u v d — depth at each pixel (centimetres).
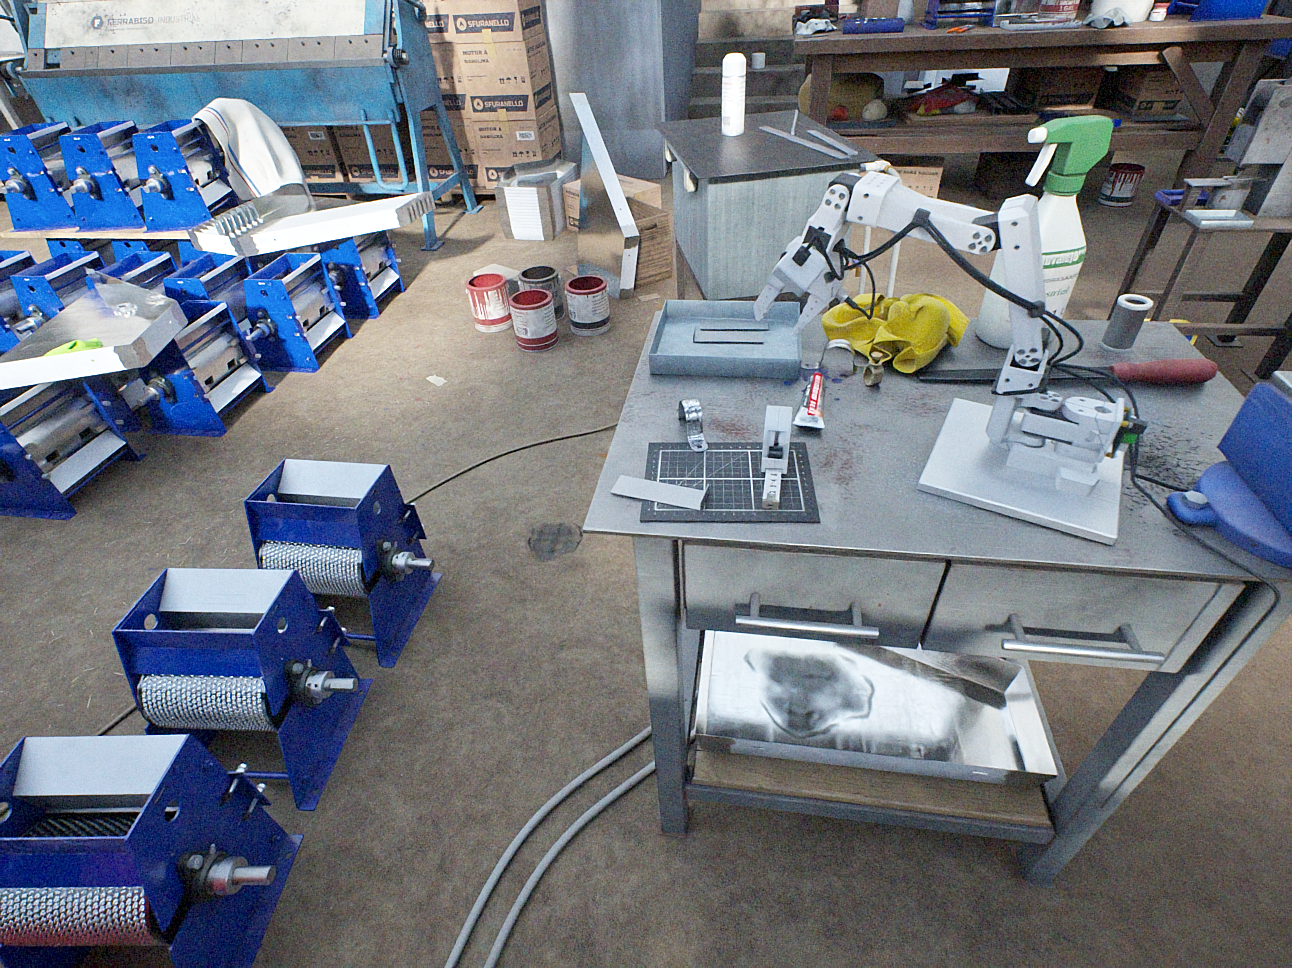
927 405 79.8
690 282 307.9
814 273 60.9
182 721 120.3
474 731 136.5
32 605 169.6
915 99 348.3
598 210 298.1
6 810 128.3
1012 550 60.9
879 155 380.3
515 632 155.7
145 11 332.8
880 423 77.3
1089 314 265.0
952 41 300.0
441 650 152.7
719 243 178.8
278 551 144.6
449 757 132.4
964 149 331.9
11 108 411.5
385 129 403.3
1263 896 107.4
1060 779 105.7
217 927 103.1
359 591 144.6
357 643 155.4
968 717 112.4
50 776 97.9
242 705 117.7
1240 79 296.2
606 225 296.7
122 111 346.5
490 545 178.8
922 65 313.8
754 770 107.1
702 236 183.6
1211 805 118.6
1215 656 69.8
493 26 350.8
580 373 247.7
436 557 176.2
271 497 199.2
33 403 189.9
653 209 302.0
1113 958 102.0
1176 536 61.3
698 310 99.6
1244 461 63.1
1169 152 434.1
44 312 261.9
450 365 257.2
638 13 384.9
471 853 118.2
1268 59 448.5
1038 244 58.3
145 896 91.8
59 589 173.6
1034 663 142.8
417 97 334.0
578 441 214.1
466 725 137.7
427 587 167.5
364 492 147.3
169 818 100.3
